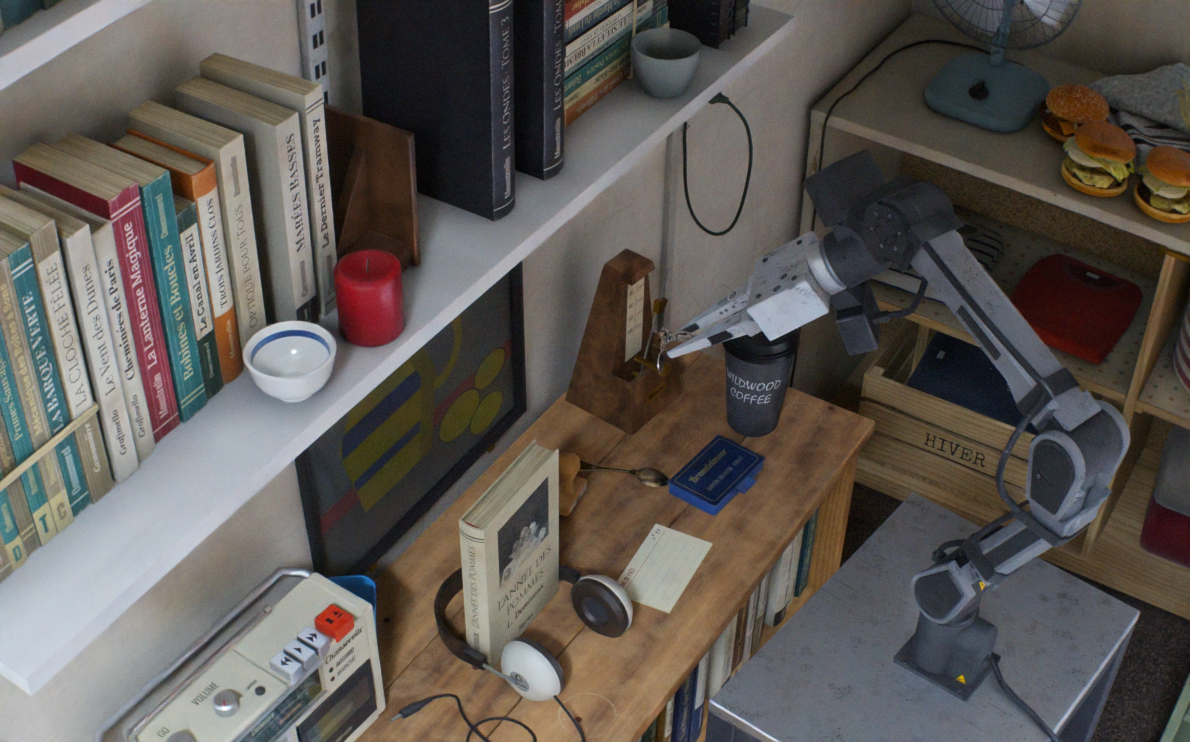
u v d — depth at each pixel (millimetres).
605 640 1807
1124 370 2660
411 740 1688
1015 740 1676
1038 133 2540
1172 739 2240
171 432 1238
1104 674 1861
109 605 1096
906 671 1754
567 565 1896
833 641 1788
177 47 1276
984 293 1487
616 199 2099
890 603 1833
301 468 1658
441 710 1722
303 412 1260
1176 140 2483
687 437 2074
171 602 1549
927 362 2999
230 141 1175
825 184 1581
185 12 1268
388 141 1341
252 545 1644
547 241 1975
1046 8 2413
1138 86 2579
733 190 2436
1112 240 2884
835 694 1728
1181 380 2635
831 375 3137
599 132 1593
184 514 1168
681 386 2126
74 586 1107
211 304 1232
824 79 2608
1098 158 2377
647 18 1671
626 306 2004
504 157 1435
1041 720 1687
